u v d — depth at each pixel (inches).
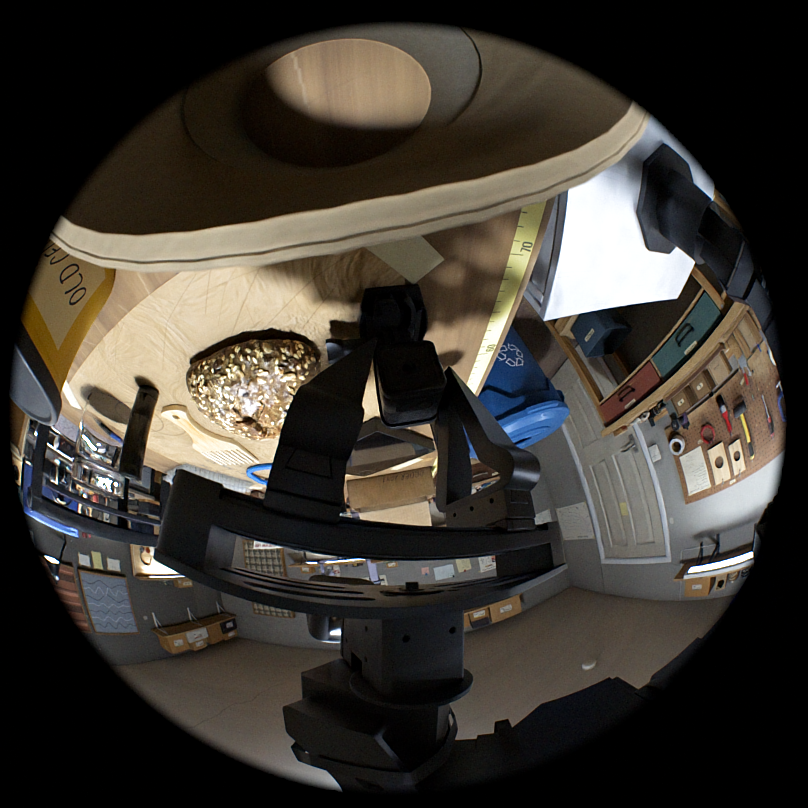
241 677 29.72
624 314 42.92
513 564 3.57
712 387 13.21
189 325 4.21
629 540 44.51
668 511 30.86
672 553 24.78
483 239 4.14
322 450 2.33
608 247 7.04
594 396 41.86
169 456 10.13
